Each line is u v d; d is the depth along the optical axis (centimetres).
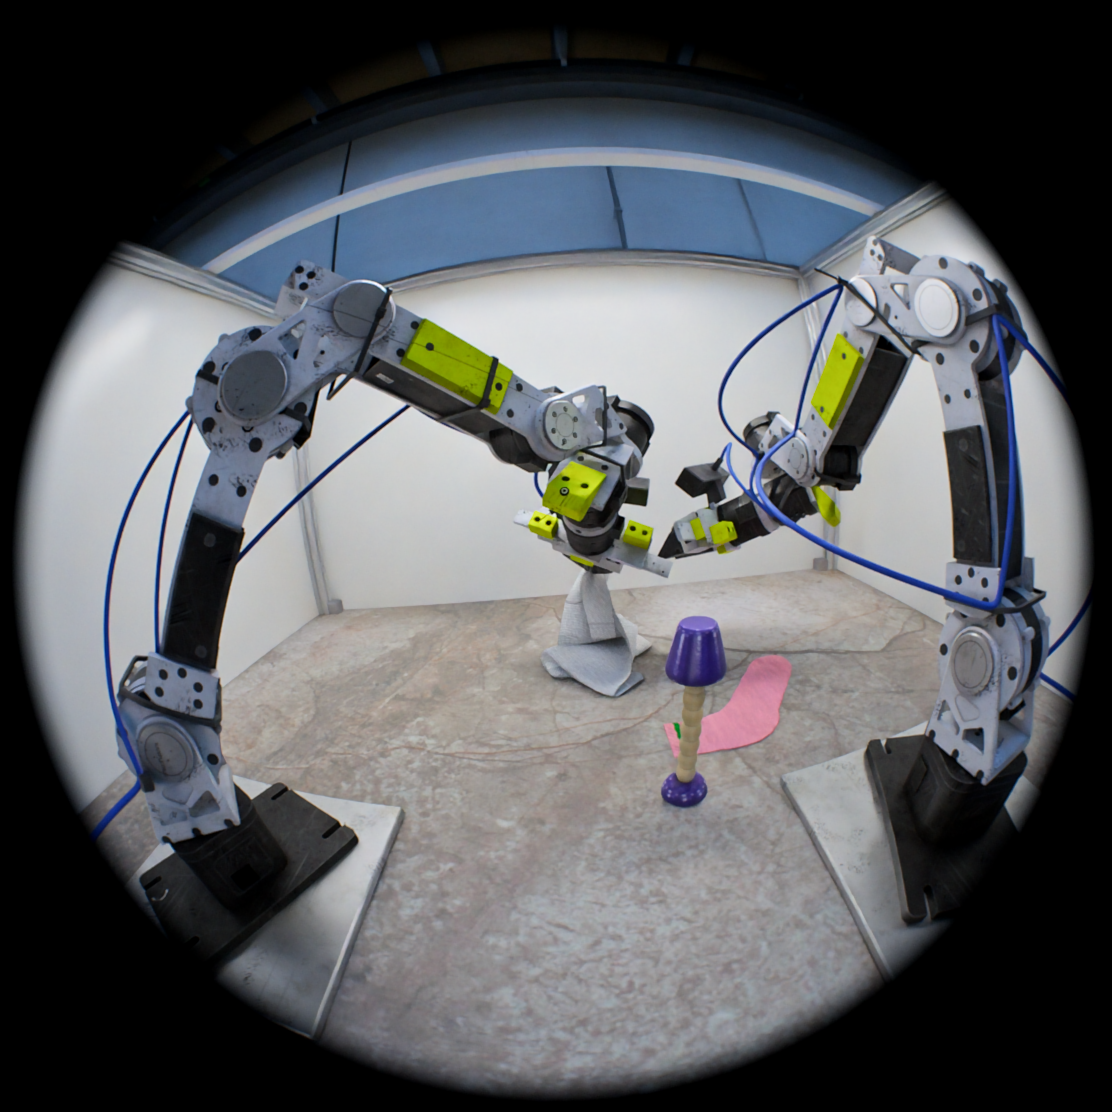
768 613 69.1
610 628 59.1
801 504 43.0
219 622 18.9
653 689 51.3
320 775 36.9
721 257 71.3
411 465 86.8
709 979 14.4
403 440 85.5
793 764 32.8
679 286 76.3
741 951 15.8
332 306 20.5
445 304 78.4
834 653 51.1
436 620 83.5
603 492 38.5
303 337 19.8
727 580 89.9
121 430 33.5
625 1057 9.8
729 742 38.2
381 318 22.5
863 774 27.0
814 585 79.1
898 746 27.4
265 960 13.1
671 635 66.3
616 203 121.4
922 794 18.8
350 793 34.7
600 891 23.6
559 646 59.5
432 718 48.9
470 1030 12.0
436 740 44.3
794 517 44.7
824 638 56.1
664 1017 12.3
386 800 34.1
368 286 21.5
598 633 60.6
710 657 27.5
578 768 38.3
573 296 77.8
